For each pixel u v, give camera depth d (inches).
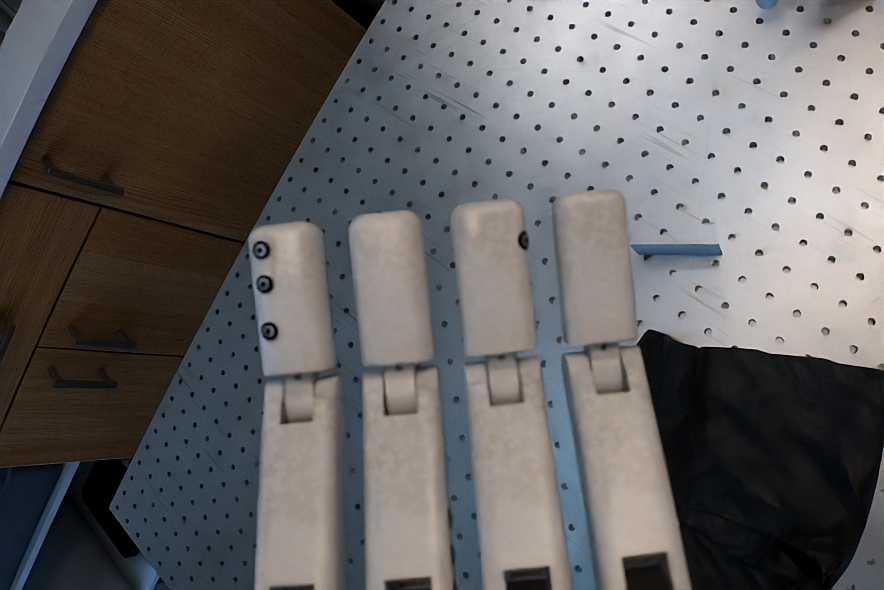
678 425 20.48
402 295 5.09
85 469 71.19
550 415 23.35
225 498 29.41
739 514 19.92
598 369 5.14
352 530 26.32
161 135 37.47
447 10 27.15
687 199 22.09
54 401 41.92
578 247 5.04
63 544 65.34
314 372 5.34
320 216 28.75
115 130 35.00
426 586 4.72
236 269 30.57
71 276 37.94
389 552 4.48
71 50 30.60
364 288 5.11
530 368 5.19
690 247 20.61
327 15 41.54
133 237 39.96
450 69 26.74
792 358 20.00
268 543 4.57
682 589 4.19
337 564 4.56
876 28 19.81
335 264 28.11
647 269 22.44
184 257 44.09
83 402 43.99
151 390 48.65
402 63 27.82
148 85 35.00
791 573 19.21
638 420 4.83
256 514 28.53
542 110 24.78
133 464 32.36
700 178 21.97
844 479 18.42
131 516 32.08
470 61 26.44
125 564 66.84
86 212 36.42
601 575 4.37
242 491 29.01
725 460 20.36
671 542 4.36
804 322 20.03
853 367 19.06
